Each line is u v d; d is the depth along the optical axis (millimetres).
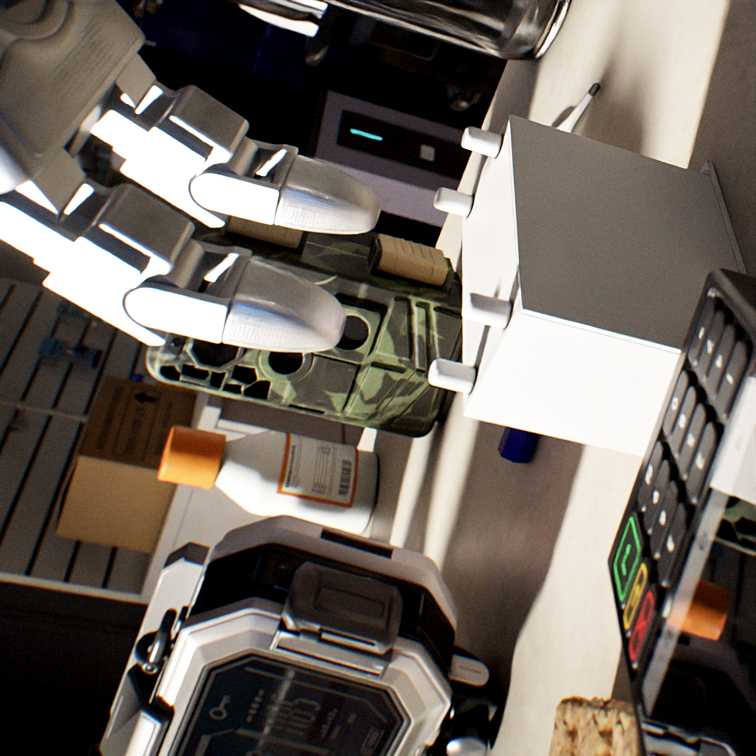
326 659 372
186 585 415
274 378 561
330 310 337
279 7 1474
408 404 583
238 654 373
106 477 2358
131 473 2366
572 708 321
